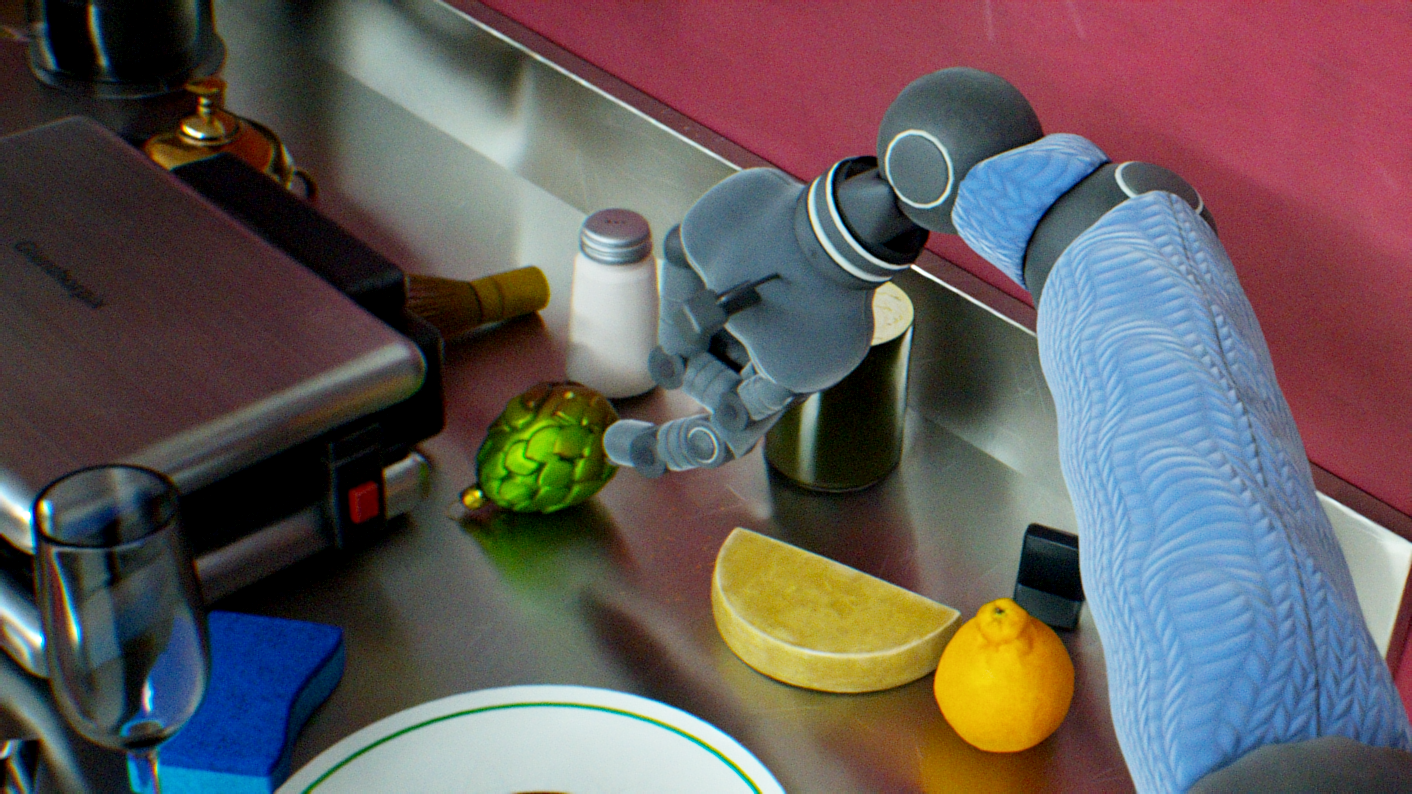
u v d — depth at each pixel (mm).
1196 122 1172
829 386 1112
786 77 1343
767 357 1071
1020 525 1286
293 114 1515
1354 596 764
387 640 1126
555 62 1432
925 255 1319
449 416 1280
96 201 1179
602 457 1202
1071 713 1166
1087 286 910
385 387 1114
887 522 1268
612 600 1178
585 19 1431
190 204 1191
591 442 1195
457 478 1237
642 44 1408
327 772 1021
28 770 1005
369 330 1127
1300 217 1157
